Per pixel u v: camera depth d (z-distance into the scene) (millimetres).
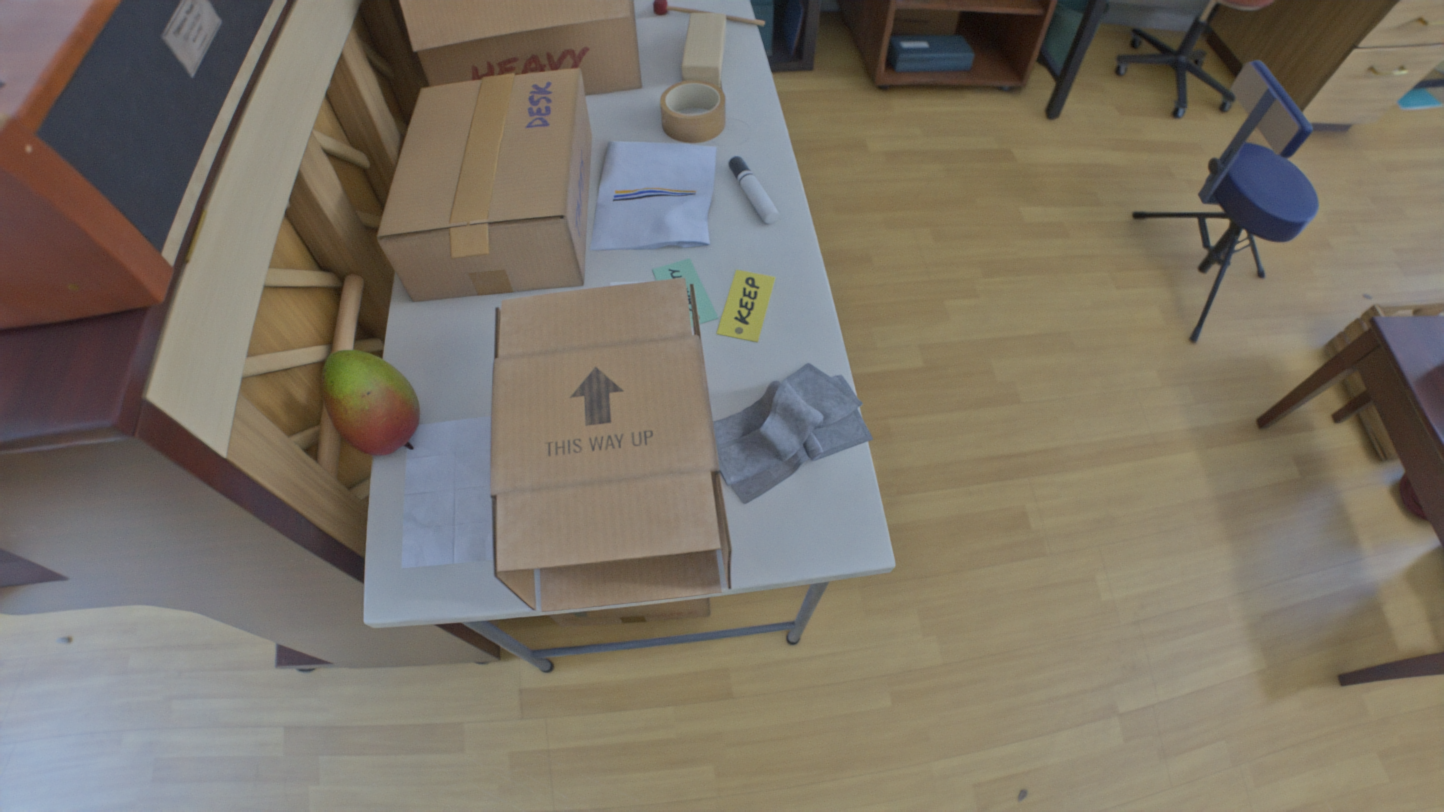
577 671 1403
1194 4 2453
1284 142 1280
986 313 1815
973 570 1511
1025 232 1950
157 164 451
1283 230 1504
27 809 1204
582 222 912
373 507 773
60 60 371
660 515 609
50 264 399
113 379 431
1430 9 1807
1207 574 1504
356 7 871
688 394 661
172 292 491
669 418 650
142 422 446
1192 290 1885
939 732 1358
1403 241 2046
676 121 1004
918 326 1790
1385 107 2143
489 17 888
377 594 728
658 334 690
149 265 440
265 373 709
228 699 1327
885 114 2160
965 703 1384
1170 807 1270
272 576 752
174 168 471
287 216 785
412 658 1259
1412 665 1194
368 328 1017
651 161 1000
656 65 1128
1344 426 1693
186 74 484
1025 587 1494
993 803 1291
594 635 1437
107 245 398
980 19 2348
